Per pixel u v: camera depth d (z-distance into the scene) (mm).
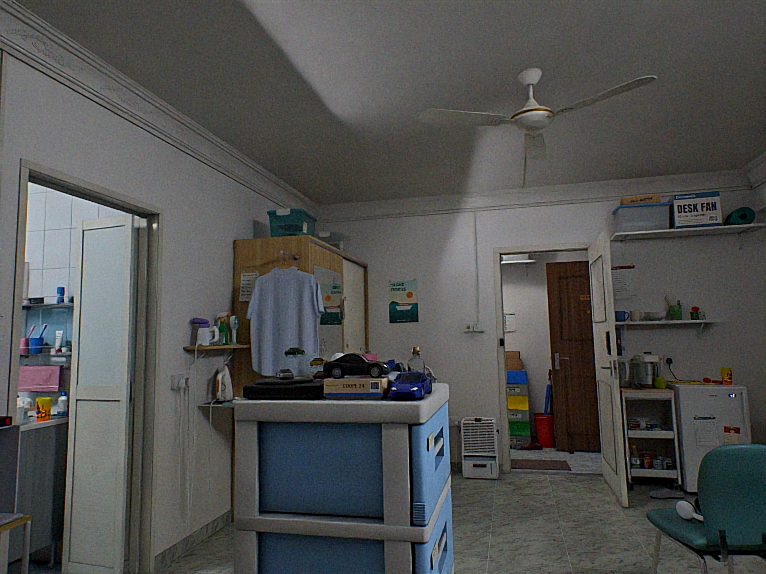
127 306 2916
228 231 3856
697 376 4538
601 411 4528
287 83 2817
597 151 3982
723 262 4576
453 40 2445
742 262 4542
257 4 2155
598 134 3642
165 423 3068
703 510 2066
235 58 2560
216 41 2413
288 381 1097
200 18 2241
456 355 5040
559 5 2208
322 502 1051
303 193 4935
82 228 3083
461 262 5115
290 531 1036
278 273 3573
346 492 1041
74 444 2958
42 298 3245
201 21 2262
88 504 2889
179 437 3119
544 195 4948
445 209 5185
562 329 5778
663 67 2747
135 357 3000
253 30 2333
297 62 2607
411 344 5154
